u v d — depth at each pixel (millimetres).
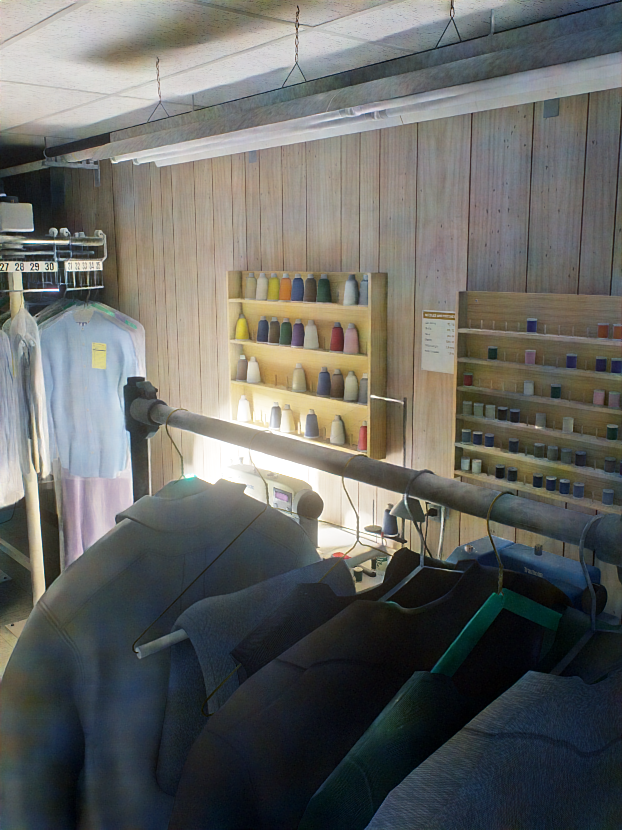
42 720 1026
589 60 1441
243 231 3541
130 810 1113
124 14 2143
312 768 688
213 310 3799
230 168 3554
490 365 2608
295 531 1262
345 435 3187
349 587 1061
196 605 947
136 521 1074
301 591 816
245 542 1178
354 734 727
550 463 2431
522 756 579
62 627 1014
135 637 1071
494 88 1698
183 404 4117
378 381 2962
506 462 2610
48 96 3223
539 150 2386
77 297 4898
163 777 1031
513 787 575
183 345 4043
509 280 2525
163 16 2164
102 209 4508
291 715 677
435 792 560
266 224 3412
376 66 1831
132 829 1119
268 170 3356
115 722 1079
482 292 2595
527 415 2525
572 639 797
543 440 2492
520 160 2439
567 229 2350
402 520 2866
